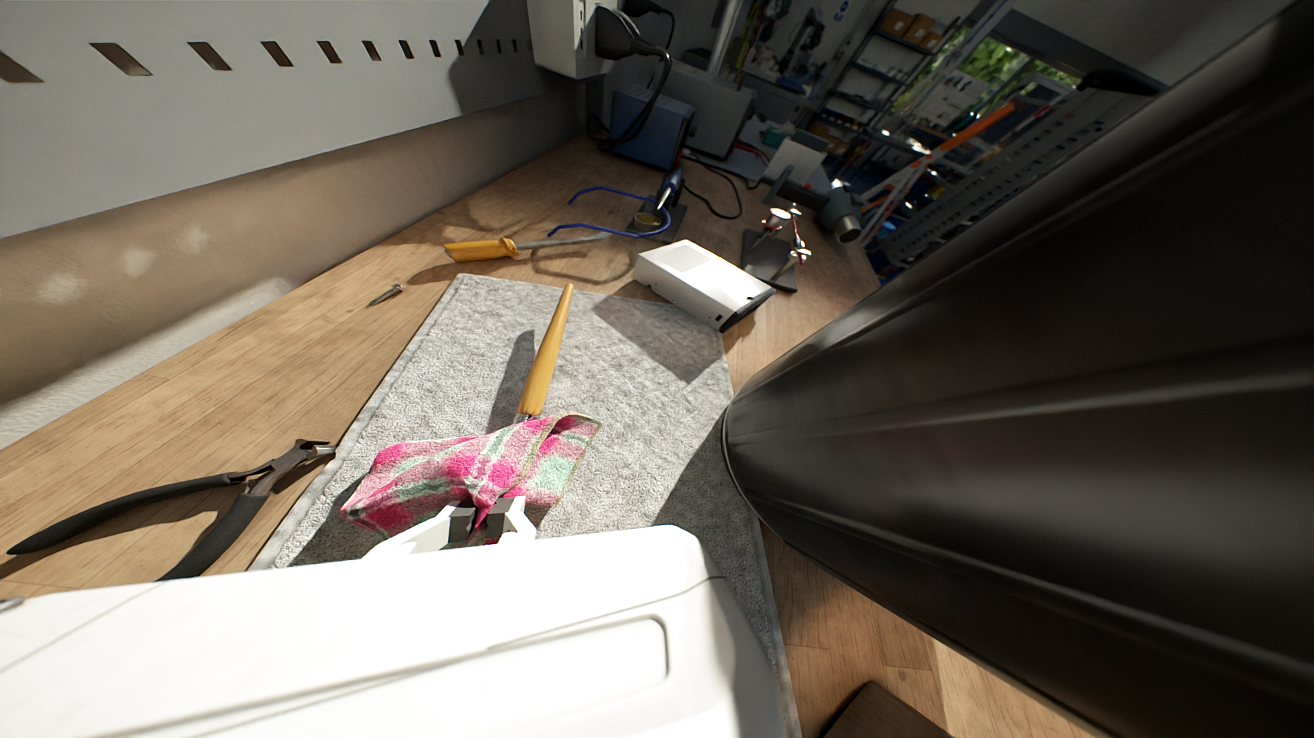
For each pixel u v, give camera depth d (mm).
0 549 113
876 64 4096
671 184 372
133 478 134
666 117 448
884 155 5103
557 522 162
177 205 164
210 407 157
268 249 208
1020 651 61
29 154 96
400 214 294
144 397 153
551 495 157
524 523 112
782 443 127
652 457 198
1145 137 52
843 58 4243
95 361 158
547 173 419
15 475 126
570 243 311
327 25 151
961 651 84
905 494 73
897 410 75
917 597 82
